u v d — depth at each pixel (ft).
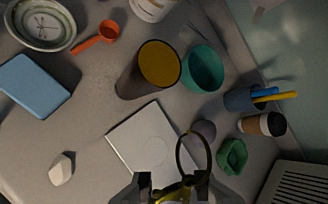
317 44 1.209
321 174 1.396
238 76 1.724
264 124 1.344
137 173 0.448
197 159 1.318
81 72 0.989
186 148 1.281
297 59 1.346
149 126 1.127
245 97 1.346
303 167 1.534
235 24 1.486
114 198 0.360
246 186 1.552
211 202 0.403
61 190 0.863
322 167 1.439
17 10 0.837
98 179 0.954
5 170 0.770
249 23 1.438
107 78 1.059
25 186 0.796
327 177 1.351
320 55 1.233
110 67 1.079
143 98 1.163
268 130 1.325
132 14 1.213
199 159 1.328
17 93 0.753
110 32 1.091
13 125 0.806
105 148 0.996
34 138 0.838
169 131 1.198
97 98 1.013
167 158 1.160
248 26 1.457
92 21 1.063
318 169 1.443
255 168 1.652
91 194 0.927
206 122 1.218
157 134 1.148
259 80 1.614
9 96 0.749
